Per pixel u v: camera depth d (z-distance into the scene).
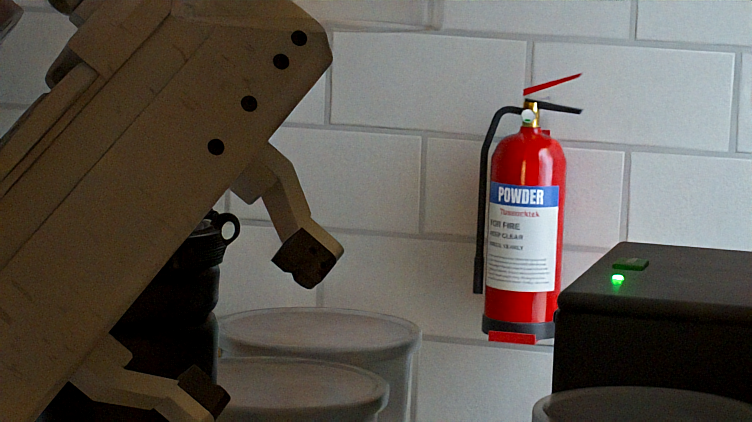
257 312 4.158
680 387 1.079
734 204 3.934
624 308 1.083
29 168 0.674
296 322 4.142
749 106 3.916
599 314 1.088
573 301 1.089
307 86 0.728
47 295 0.659
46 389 0.649
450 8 4.031
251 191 0.723
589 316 1.088
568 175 4.001
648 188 3.968
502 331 3.872
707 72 3.929
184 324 0.819
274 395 4.050
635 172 3.972
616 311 1.085
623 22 3.959
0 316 0.650
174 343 0.811
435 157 4.057
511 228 3.856
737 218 3.934
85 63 0.694
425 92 4.052
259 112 0.714
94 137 0.688
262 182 0.714
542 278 3.867
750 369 1.071
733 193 3.933
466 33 4.028
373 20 4.065
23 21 4.228
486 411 4.067
